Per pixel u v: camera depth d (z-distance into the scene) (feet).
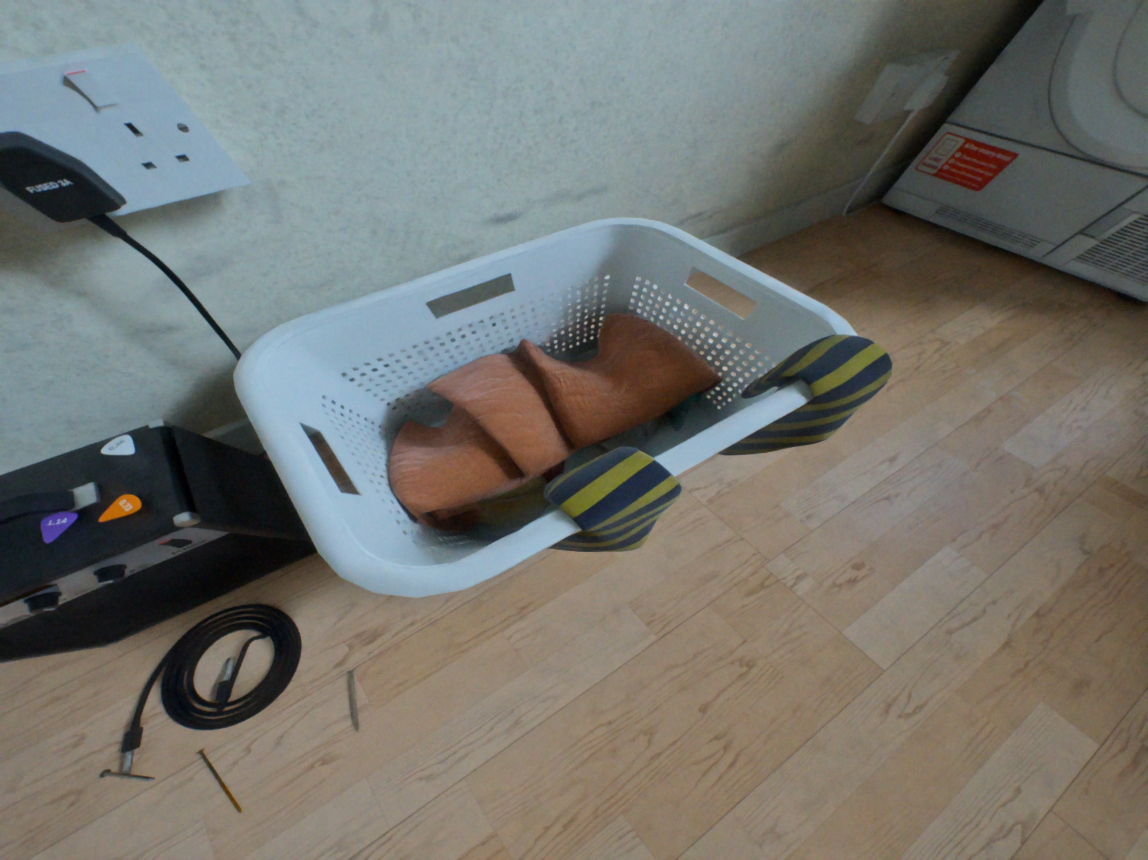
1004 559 1.666
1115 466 1.893
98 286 1.107
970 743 1.338
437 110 1.169
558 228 1.803
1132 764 1.302
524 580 1.655
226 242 1.177
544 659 1.496
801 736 1.357
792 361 1.230
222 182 0.981
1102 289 2.594
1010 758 1.315
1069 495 1.817
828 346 1.178
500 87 1.203
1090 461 1.910
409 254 1.524
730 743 1.350
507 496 1.565
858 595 1.600
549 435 1.567
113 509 1.039
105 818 1.274
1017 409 2.084
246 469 1.445
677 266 1.660
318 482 1.033
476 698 1.433
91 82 0.751
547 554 1.712
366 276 1.509
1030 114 2.266
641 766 1.321
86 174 0.820
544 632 1.546
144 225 1.047
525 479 1.534
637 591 1.623
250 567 1.638
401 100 1.104
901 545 1.706
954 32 2.068
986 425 2.033
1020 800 1.259
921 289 2.627
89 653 1.535
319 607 1.611
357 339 1.482
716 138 1.836
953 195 2.740
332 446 1.272
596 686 1.446
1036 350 2.311
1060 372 2.217
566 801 1.277
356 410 1.669
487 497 1.454
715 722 1.382
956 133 2.534
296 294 1.426
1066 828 1.222
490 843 1.227
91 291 1.109
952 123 2.552
